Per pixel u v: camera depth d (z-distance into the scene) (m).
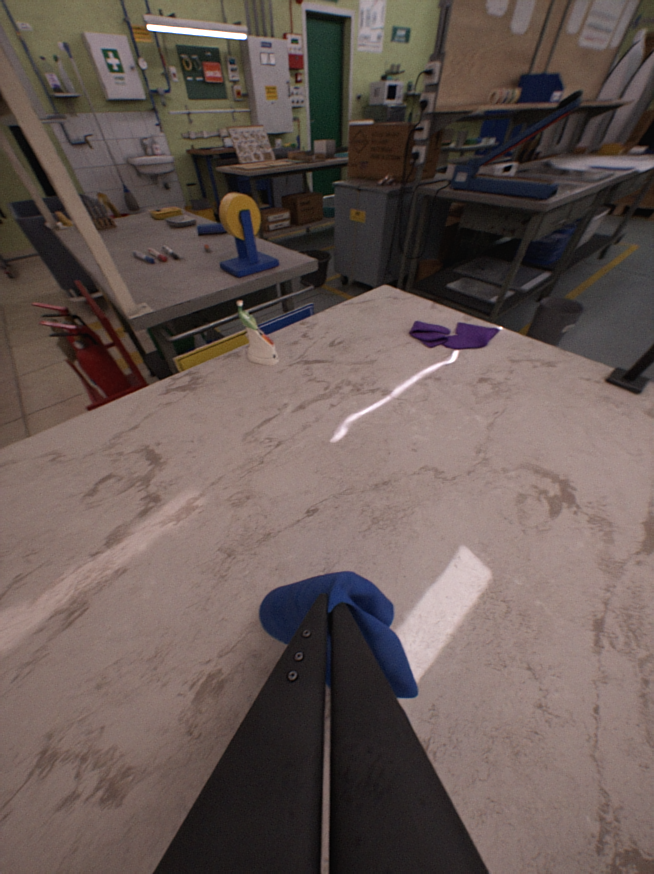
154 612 0.349
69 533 0.419
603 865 0.225
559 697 0.289
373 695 0.102
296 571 0.376
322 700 0.102
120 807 0.250
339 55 4.606
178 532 0.416
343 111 5.066
